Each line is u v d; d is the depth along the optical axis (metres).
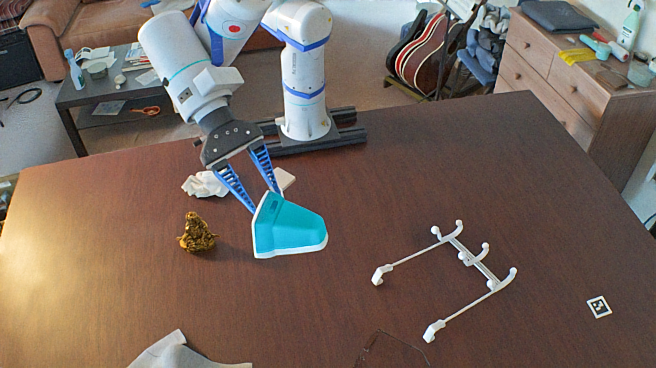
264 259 1.199
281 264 1.187
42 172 1.454
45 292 1.122
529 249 1.196
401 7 4.217
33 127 3.056
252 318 1.078
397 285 1.135
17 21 3.075
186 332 1.051
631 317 1.027
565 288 1.104
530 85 2.168
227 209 1.324
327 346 1.025
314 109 1.406
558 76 1.939
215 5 0.752
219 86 0.774
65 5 3.246
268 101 3.158
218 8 0.750
